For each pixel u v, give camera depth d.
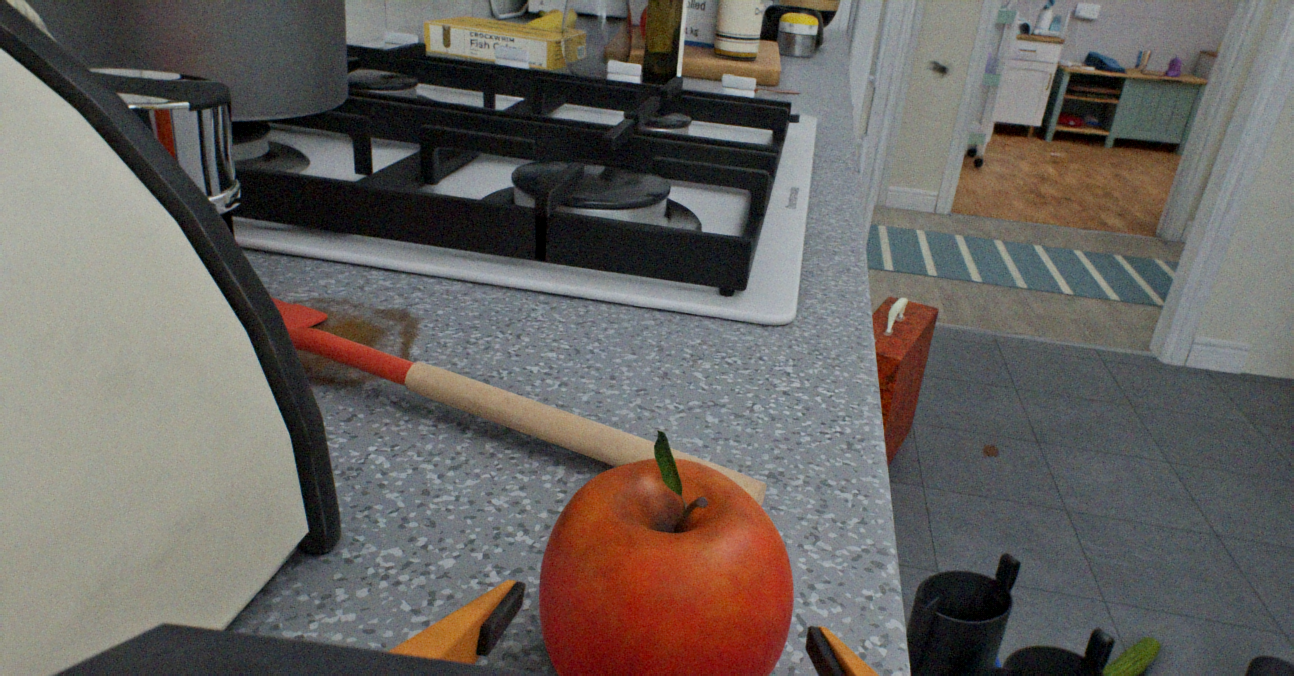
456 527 0.282
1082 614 1.707
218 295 0.230
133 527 0.195
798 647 0.249
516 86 0.881
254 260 0.465
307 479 0.253
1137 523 2.007
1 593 0.168
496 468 0.314
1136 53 6.287
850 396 0.391
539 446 0.329
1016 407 2.467
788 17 1.479
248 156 0.581
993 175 5.086
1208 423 2.492
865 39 1.995
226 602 0.224
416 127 0.671
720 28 1.200
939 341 2.838
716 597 0.190
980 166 5.234
